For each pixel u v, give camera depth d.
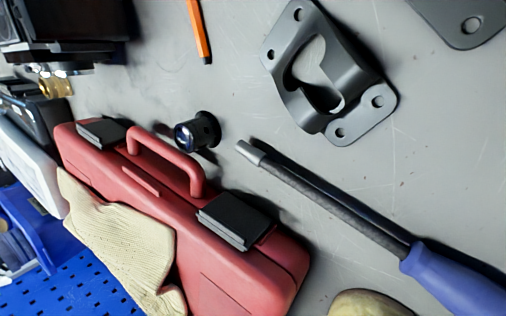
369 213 0.168
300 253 0.202
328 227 0.193
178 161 0.222
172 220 0.211
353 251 0.188
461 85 0.115
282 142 0.185
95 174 0.271
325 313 0.236
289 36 0.146
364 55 0.130
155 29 0.213
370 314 0.176
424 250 0.141
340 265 0.201
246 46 0.170
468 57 0.109
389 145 0.143
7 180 0.813
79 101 0.359
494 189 0.123
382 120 0.136
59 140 0.295
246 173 0.220
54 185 0.365
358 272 0.193
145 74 0.246
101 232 0.250
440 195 0.138
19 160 0.370
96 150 0.266
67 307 0.513
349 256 0.192
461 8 0.101
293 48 0.146
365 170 0.157
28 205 0.495
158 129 0.272
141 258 0.245
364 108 0.138
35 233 0.446
